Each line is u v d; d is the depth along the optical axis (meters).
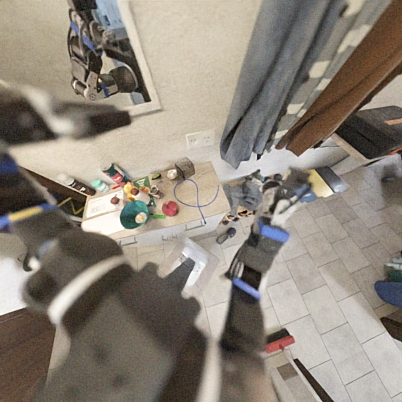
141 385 0.075
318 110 0.389
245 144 0.397
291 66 0.220
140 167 0.587
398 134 0.448
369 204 1.368
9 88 0.089
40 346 0.825
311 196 0.976
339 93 0.327
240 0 0.211
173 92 0.335
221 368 0.108
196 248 0.816
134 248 1.266
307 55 0.220
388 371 0.743
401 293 0.816
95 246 0.168
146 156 0.534
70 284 0.122
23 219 0.172
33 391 0.726
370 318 0.888
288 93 0.291
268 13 0.178
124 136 0.418
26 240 0.147
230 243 1.253
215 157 0.668
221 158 0.630
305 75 0.239
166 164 0.620
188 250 0.803
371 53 0.252
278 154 0.790
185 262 0.553
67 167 0.463
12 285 0.797
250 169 0.892
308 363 0.799
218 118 0.450
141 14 0.201
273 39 0.188
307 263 1.118
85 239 0.167
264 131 0.368
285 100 0.307
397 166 1.632
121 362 0.080
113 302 0.099
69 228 0.179
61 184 0.533
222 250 1.225
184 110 0.392
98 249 0.167
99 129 0.144
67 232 0.162
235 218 1.170
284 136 0.551
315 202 1.417
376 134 0.474
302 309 0.955
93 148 0.424
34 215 0.175
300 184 0.222
